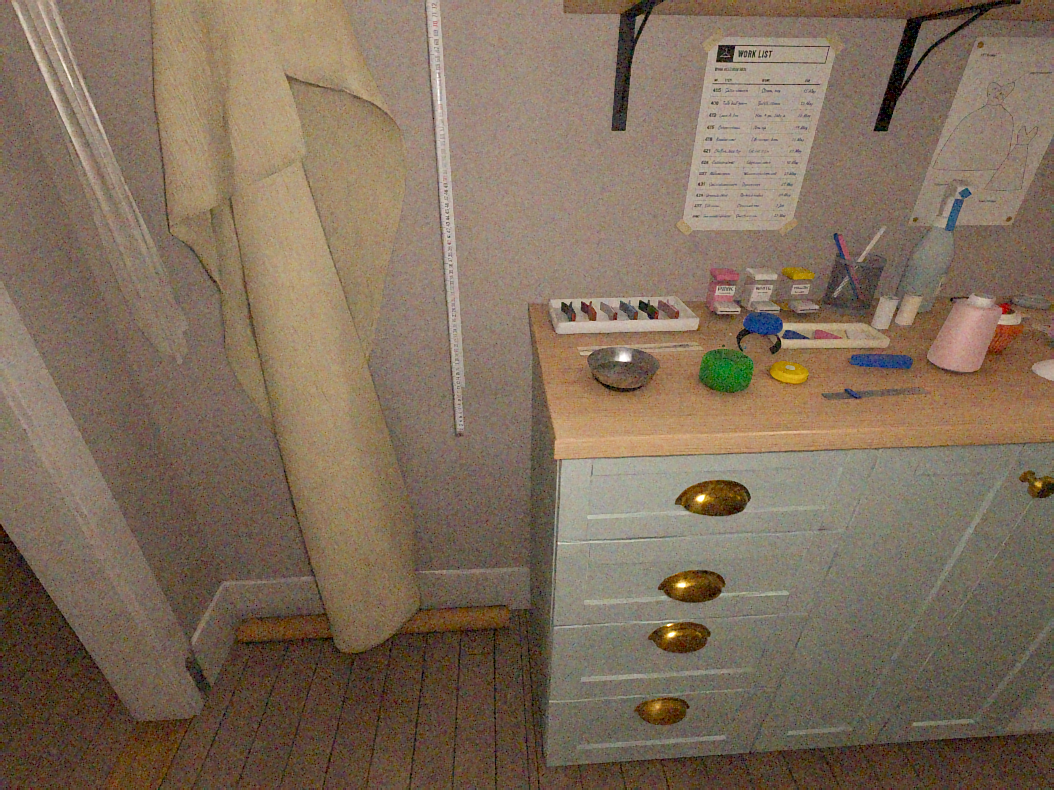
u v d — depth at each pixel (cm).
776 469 68.0
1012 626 89.4
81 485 87.0
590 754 100.6
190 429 109.9
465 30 78.2
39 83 78.1
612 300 96.6
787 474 68.5
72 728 116.3
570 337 85.8
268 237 77.3
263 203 75.4
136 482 102.2
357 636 115.4
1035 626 89.8
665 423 63.1
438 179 80.4
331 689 124.3
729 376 67.3
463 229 92.8
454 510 126.1
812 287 102.7
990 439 64.1
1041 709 110.6
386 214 90.4
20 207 78.6
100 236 84.9
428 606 140.9
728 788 106.8
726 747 102.6
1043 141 91.4
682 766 110.3
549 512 79.0
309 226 79.1
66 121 75.9
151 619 103.4
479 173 88.3
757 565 77.2
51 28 70.2
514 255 95.8
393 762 110.7
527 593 140.9
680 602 79.2
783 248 98.4
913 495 72.0
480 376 108.0
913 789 106.9
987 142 90.9
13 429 78.2
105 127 81.5
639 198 92.1
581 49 80.3
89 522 88.8
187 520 118.6
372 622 114.2
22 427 78.1
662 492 68.7
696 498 66.6
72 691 123.6
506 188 89.8
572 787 106.8
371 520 104.0
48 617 141.2
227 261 91.6
